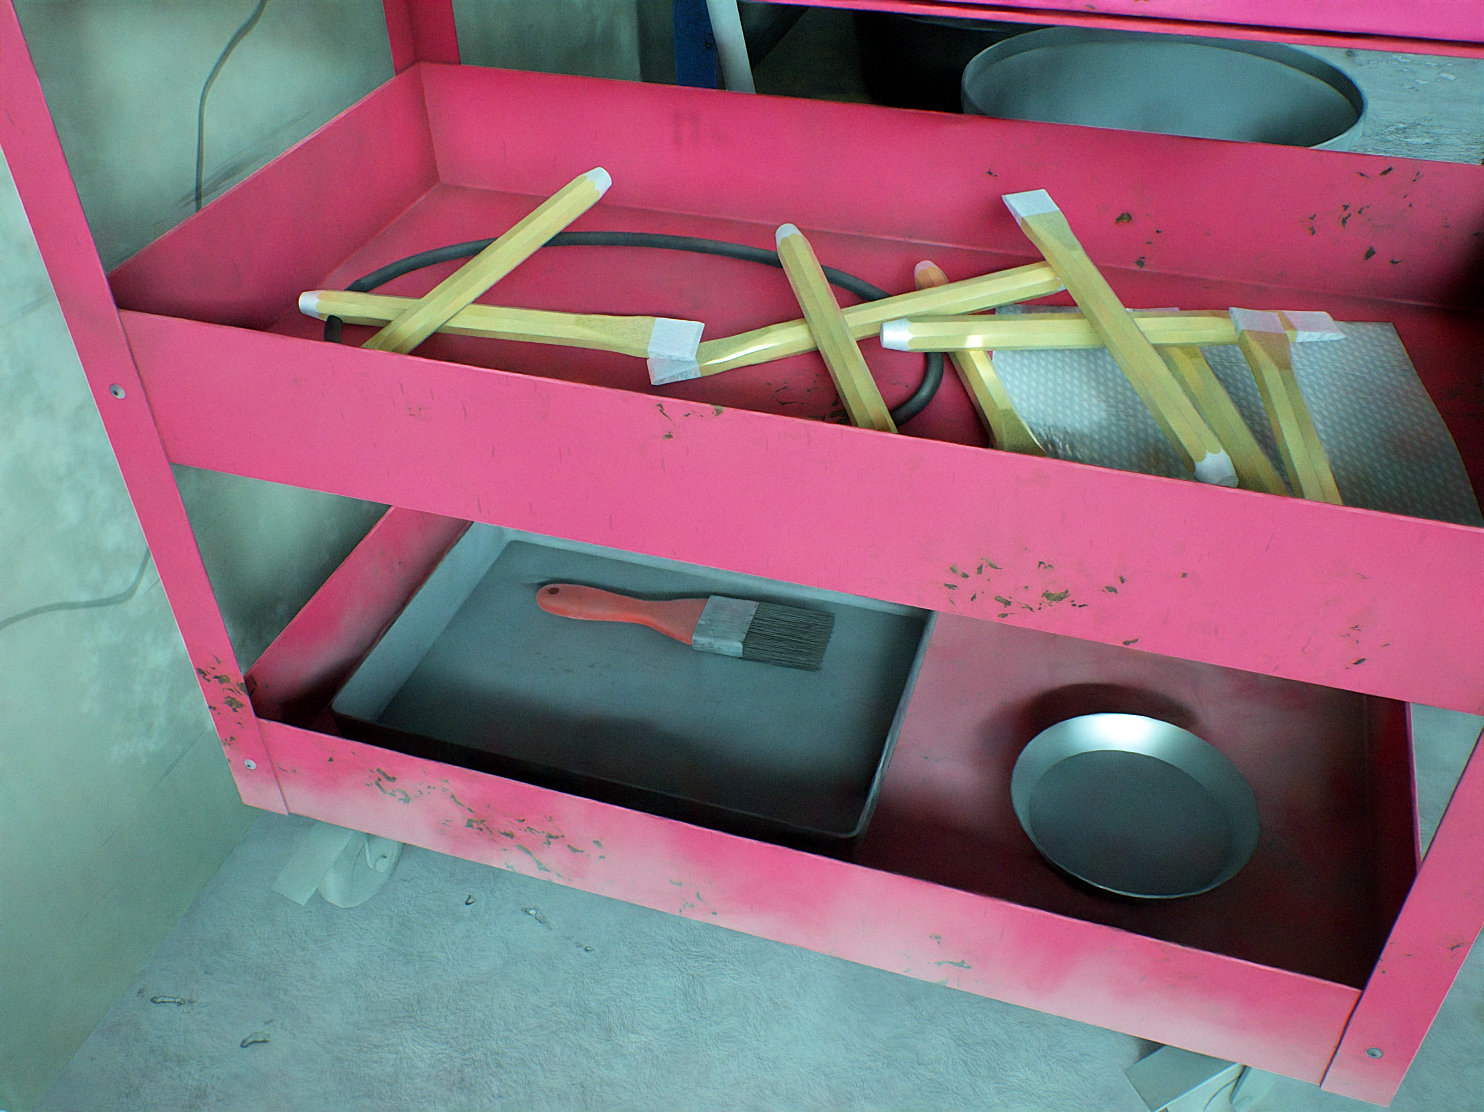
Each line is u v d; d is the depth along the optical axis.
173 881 0.933
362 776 0.838
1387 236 0.797
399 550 1.024
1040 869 0.838
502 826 0.823
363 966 0.917
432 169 0.970
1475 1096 0.828
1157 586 0.567
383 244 0.907
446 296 0.774
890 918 0.758
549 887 0.965
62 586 0.783
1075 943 0.720
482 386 0.617
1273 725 0.928
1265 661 0.572
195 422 0.693
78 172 0.738
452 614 1.029
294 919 0.948
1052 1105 0.830
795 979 0.902
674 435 0.599
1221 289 0.833
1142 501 0.544
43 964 0.825
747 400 0.747
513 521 0.663
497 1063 0.860
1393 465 0.683
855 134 0.862
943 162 0.855
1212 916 0.808
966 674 0.973
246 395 0.669
